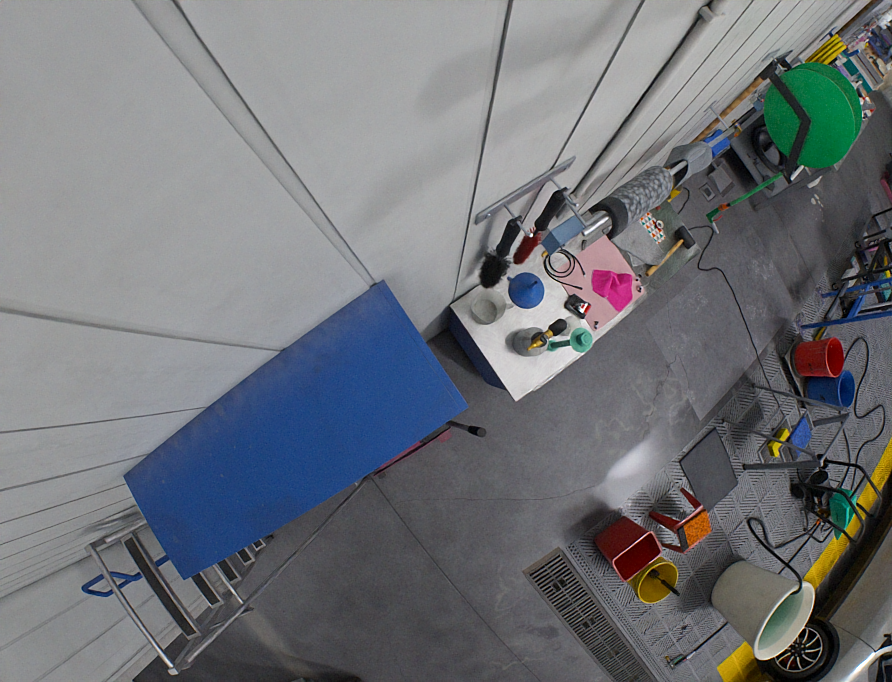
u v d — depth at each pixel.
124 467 0.516
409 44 0.188
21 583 0.638
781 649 1.272
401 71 0.207
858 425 2.101
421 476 2.109
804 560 1.965
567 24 0.239
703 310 2.229
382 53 0.183
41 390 0.200
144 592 1.333
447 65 0.224
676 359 2.190
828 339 1.763
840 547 1.974
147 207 0.168
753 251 2.287
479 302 1.340
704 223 2.308
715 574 2.016
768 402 2.149
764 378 2.174
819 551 1.960
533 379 1.307
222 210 0.219
